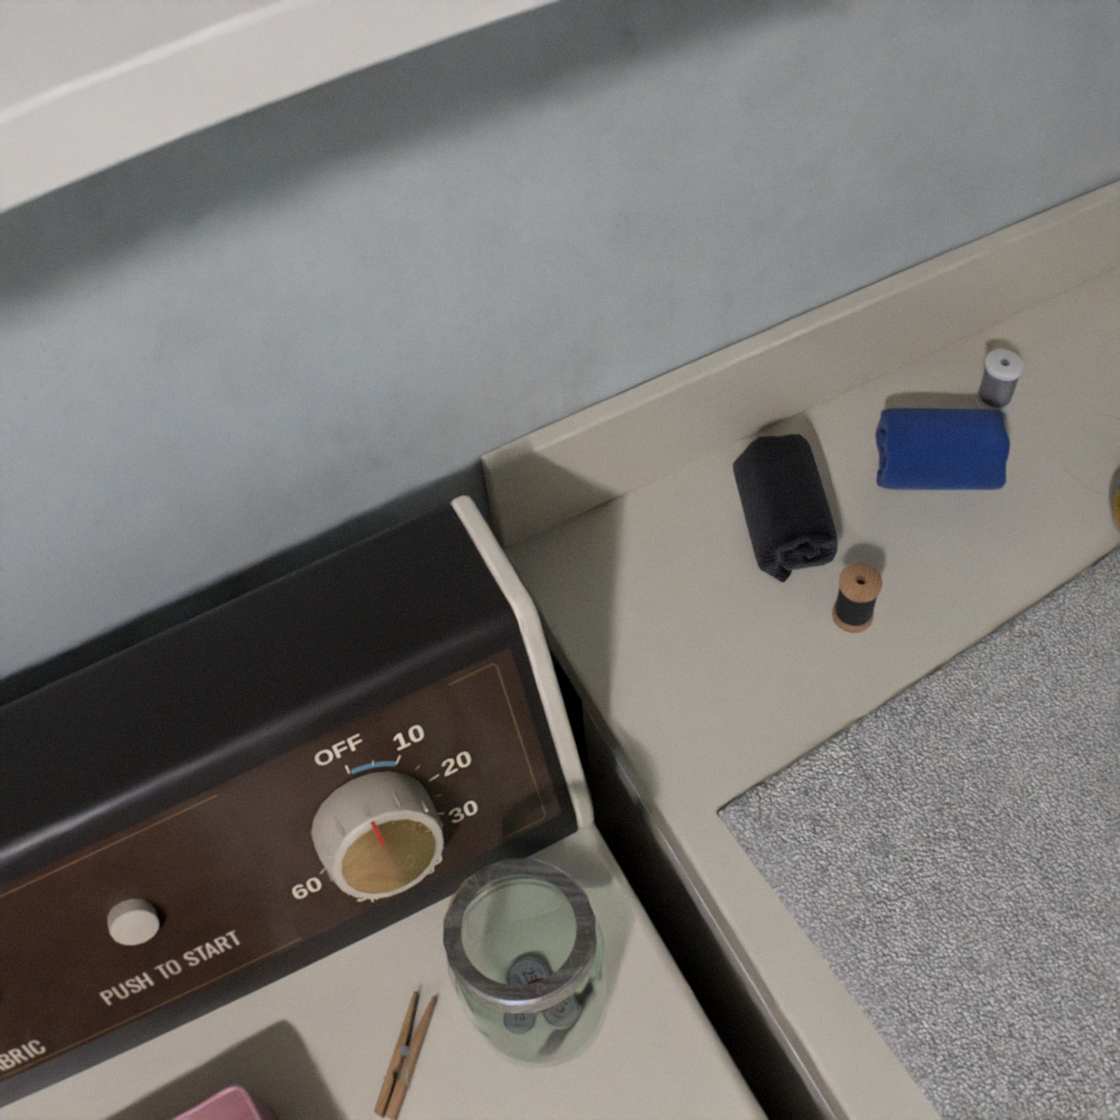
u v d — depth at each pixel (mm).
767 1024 771
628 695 837
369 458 793
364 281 685
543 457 847
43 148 216
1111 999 702
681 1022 703
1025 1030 697
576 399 848
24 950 626
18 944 622
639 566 891
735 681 838
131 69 214
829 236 847
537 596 882
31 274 578
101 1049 688
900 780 788
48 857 603
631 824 898
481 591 661
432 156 644
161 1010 691
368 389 748
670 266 795
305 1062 700
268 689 635
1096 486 907
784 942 740
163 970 675
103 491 703
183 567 783
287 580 671
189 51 217
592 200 721
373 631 651
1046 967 716
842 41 717
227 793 629
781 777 793
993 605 858
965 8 742
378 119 611
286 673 640
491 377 792
